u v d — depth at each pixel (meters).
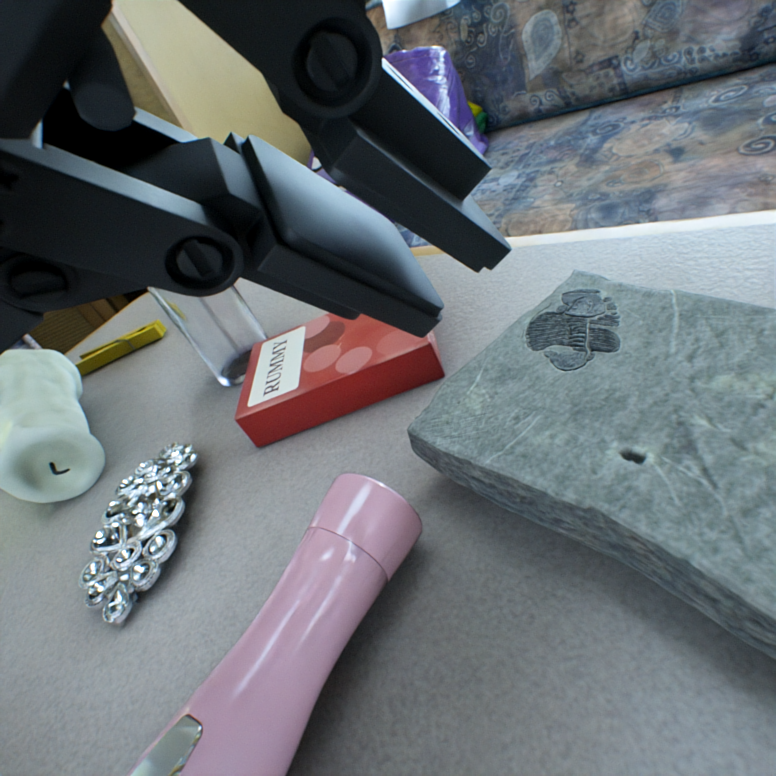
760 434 0.116
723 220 0.232
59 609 0.210
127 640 0.183
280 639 0.126
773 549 0.098
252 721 0.114
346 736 0.131
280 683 0.120
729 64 0.928
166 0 0.991
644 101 1.000
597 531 0.121
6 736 0.172
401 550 0.148
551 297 0.187
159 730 0.152
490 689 0.126
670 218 0.700
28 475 0.255
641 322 0.158
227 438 0.255
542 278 0.251
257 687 0.118
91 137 0.076
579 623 0.129
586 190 0.847
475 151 0.087
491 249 0.089
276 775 0.115
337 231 0.087
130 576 0.195
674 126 0.879
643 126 0.925
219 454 0.248
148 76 0.984
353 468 0.203
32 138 0.059
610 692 0.116
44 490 0.261
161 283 0.073
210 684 0.121
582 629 0.128
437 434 0.157
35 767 0.159
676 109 0.918
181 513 0.211
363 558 0.139
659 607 0.124
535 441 0.140
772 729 0.101
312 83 0.063
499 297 0.254
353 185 0.071
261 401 0.228
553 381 0.155
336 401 0.225
